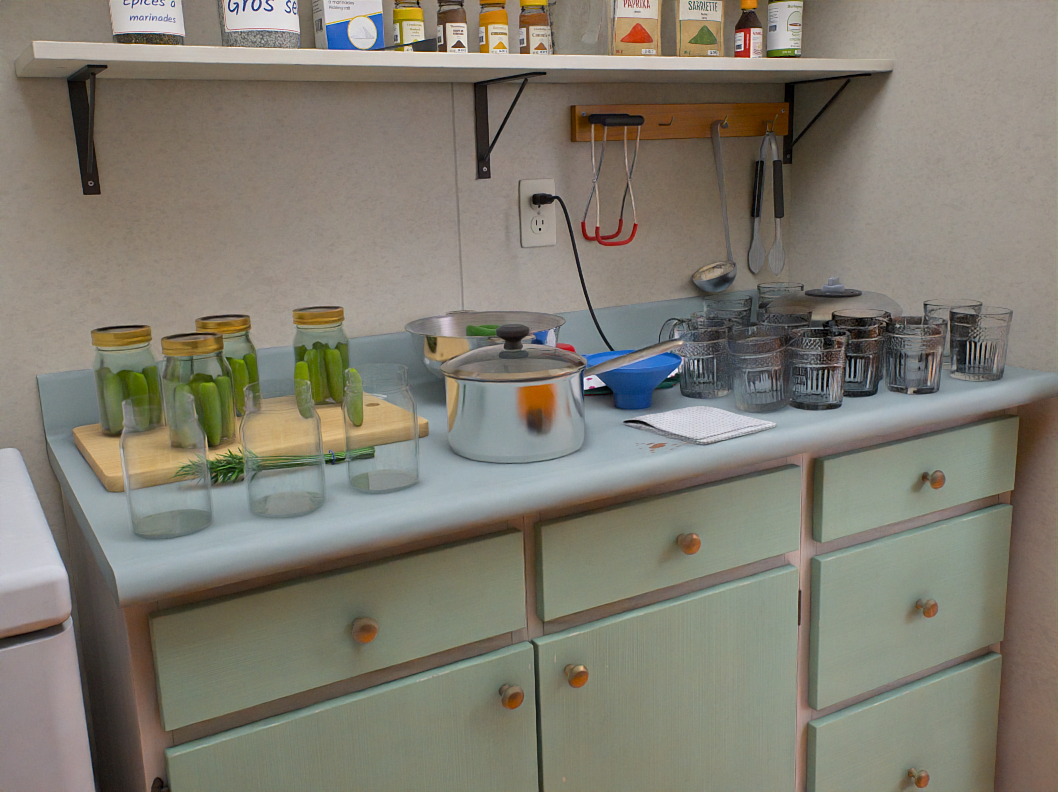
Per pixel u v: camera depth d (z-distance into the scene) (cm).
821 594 144.2
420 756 115.9
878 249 185.4
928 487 151.5
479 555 115.0
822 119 192.6
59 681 93.8
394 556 111.1
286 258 154.7
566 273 179.7
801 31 180.0
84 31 136.2
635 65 151.5
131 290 144.7
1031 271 160.6
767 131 191.2
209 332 126.5
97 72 125.6
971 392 147.5
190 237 147.3
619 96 178.5
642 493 127.5
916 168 176.1
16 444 141.1
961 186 169.1
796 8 177.8
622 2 163.1
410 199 162.8
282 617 104.5
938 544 155.0
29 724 93.0
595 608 127.1
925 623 156.9
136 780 109.8
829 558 143.9
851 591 147.2
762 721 142.9
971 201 167.9
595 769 129.2
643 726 132.0
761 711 142.4
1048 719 169.7
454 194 166.4
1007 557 164.1
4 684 91.4
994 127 162.7
